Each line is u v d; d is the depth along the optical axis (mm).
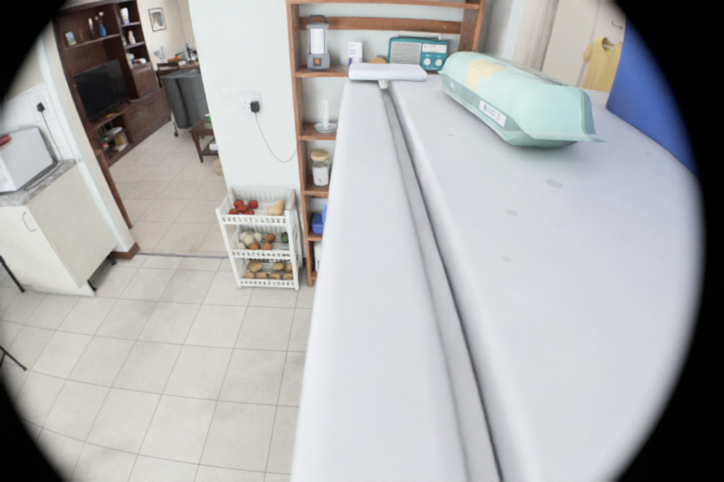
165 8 5386
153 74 4722
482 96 258
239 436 1511
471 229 155
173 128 4953
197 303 2175
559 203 175
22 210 1625
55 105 1718
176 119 4506
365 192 190
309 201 2048
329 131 1618
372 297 126
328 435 87
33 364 1730
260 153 1909
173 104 4349
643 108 283
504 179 196
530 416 85
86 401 1592
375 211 174
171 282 2327
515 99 213
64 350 1834
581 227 157
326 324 118
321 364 105
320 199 2099
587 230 155
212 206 3135
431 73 1416
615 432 79
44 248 1815
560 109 209
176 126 5024
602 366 96
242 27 1476
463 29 1393
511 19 1209
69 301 2153
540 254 140
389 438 86
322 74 1400
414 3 1201
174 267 2453
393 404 93
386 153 234
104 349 1862
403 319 118
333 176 215
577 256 139
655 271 130
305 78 1628
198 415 1584
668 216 167
